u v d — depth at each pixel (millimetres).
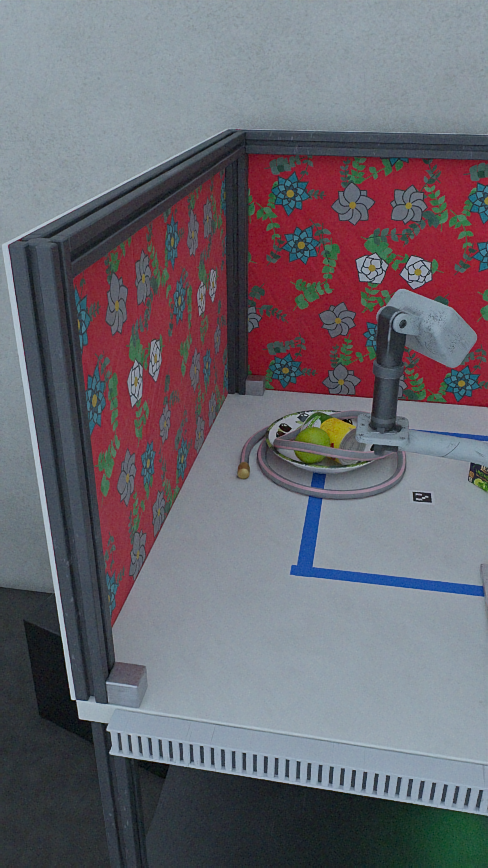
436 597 1079
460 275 1514
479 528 1230
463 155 1374
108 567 986
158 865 1224
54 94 1528
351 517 1257
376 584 1104
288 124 1477
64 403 716
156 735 869
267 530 1224
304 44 1407
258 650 985
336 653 980
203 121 1502
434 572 1129
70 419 723
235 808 1314
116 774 979
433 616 1043
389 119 1442
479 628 1022
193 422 1386
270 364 1680
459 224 1469
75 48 1481
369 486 1344
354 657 974
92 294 850
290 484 1322
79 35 1468
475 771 827
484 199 1439
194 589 1093
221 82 1463
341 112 1451
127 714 895
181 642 998
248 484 1349
